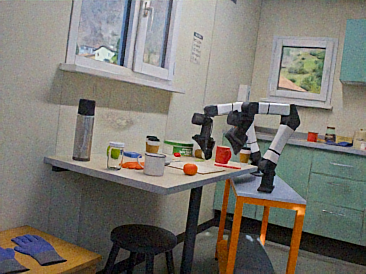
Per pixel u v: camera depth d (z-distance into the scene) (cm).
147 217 240.3
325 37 343.1
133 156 190.0
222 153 210.9
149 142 194.3
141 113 218.1
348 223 280.1
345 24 335.1
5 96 138.4
